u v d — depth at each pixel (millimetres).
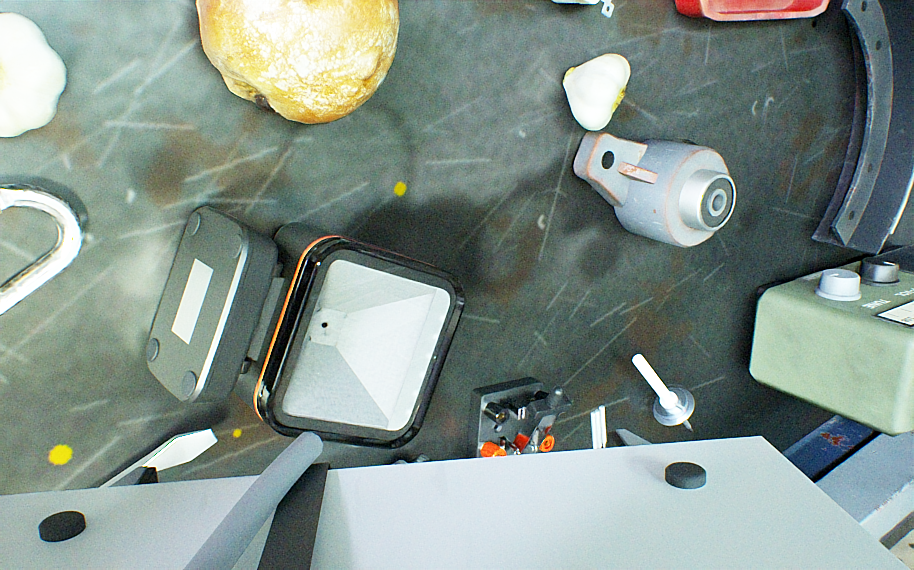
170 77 408
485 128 528
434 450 575
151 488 132
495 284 567
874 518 728
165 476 463
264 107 423
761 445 137
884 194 747
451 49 498
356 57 398
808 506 117
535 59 536
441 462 136
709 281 707
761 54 668
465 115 516
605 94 526
